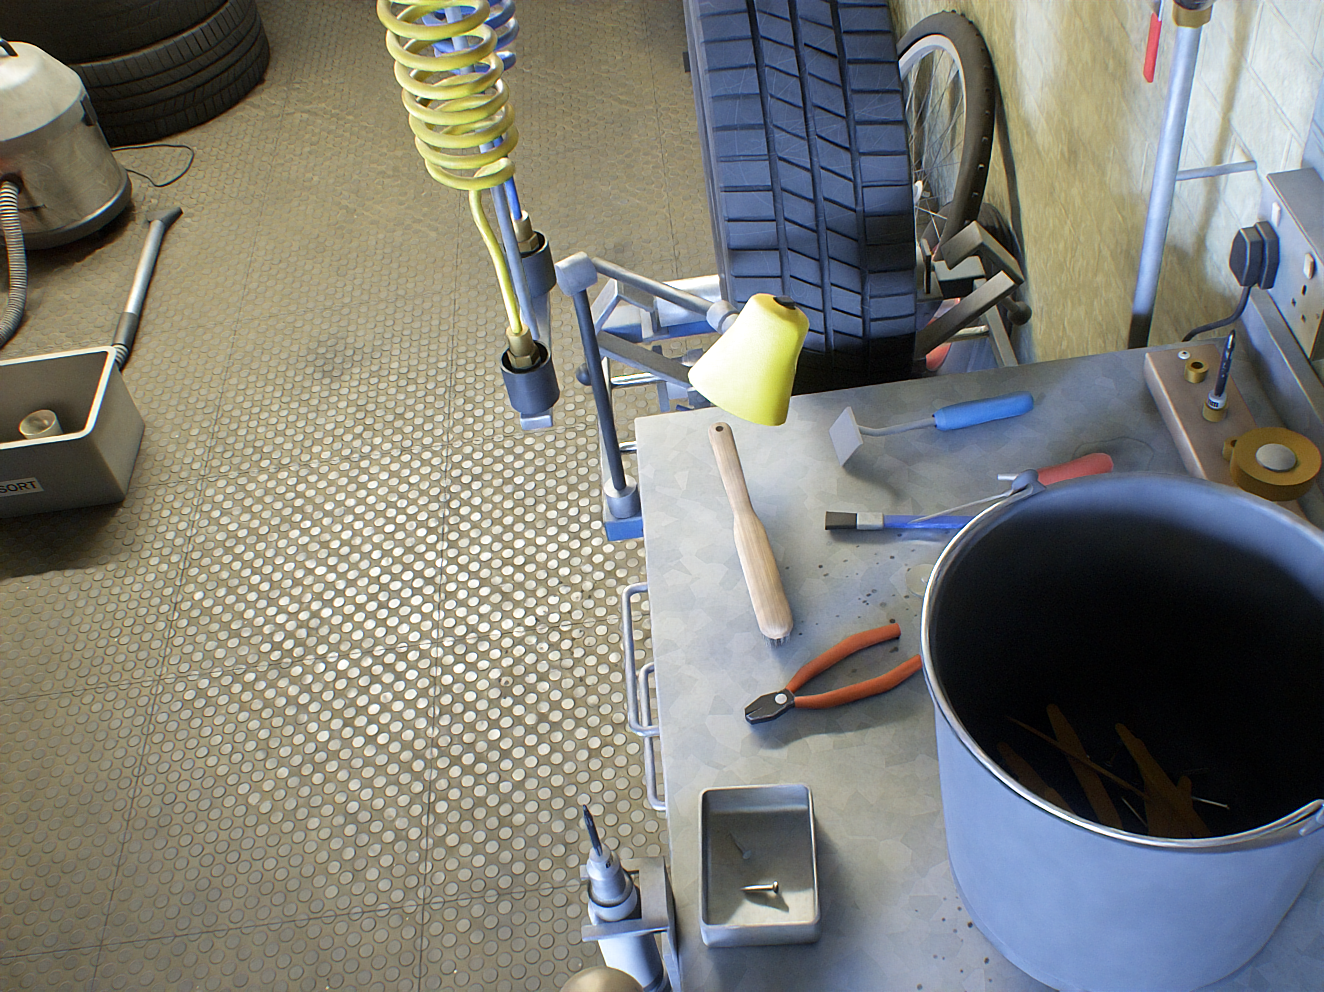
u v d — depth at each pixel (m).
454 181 0.881
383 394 2.914
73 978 2.089
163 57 3.587
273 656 2.468
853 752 1.154
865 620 1.245
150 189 3.564
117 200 3.395
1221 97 1.443
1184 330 1.648
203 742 2.358
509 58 0.990
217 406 2.950
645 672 1.500
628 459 2.699
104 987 2.073
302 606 2.540
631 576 2.497
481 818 2.195
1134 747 1.084
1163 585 1.030
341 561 2.605
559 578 2.514
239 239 3.364
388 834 2.194
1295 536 0.927
